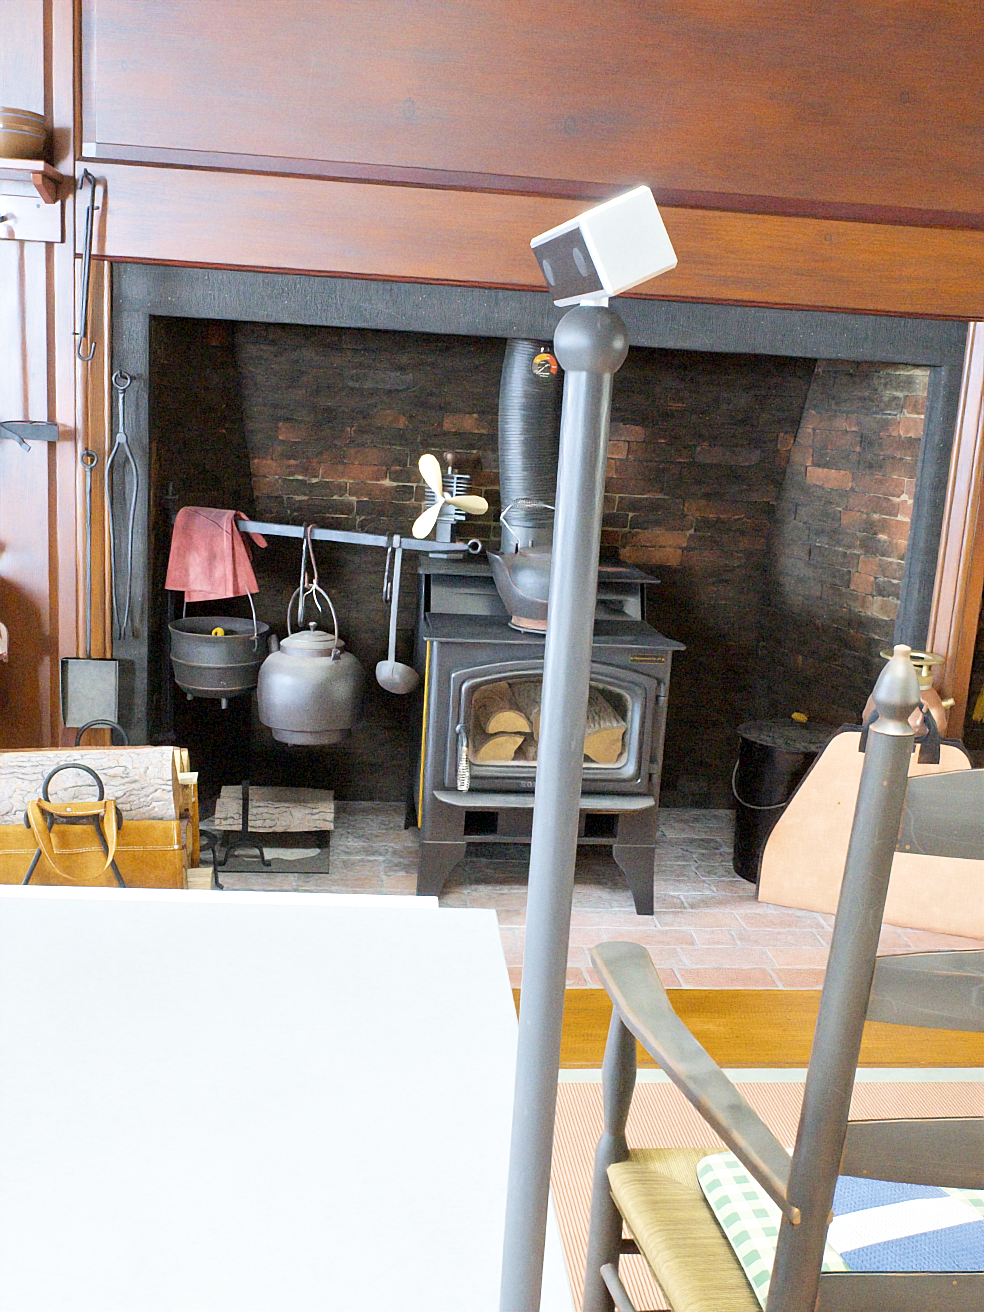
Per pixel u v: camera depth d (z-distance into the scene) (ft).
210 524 10.342
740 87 9.951
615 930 10.253
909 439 11.078
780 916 10.730
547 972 1.725
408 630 12.605
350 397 11.811
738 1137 3.631
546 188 9.979
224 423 11.534
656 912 10.647
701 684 13.047
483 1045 3.002
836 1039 3.172
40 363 9.852
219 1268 2.212
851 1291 3.427
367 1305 2.146
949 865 10.482
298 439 11.929
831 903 10.724
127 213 9.632
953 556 10.912
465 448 12.121
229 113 9.594
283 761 12.757
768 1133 3.652
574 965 9.597
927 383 10.854
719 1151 4.933
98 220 9.621
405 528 12.399
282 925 3.577
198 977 3.246
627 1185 4.701
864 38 9.975
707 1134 7.486
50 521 10.117
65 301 9.704
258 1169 2.489
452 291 10.071
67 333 9.753
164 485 10.871
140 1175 2.449
